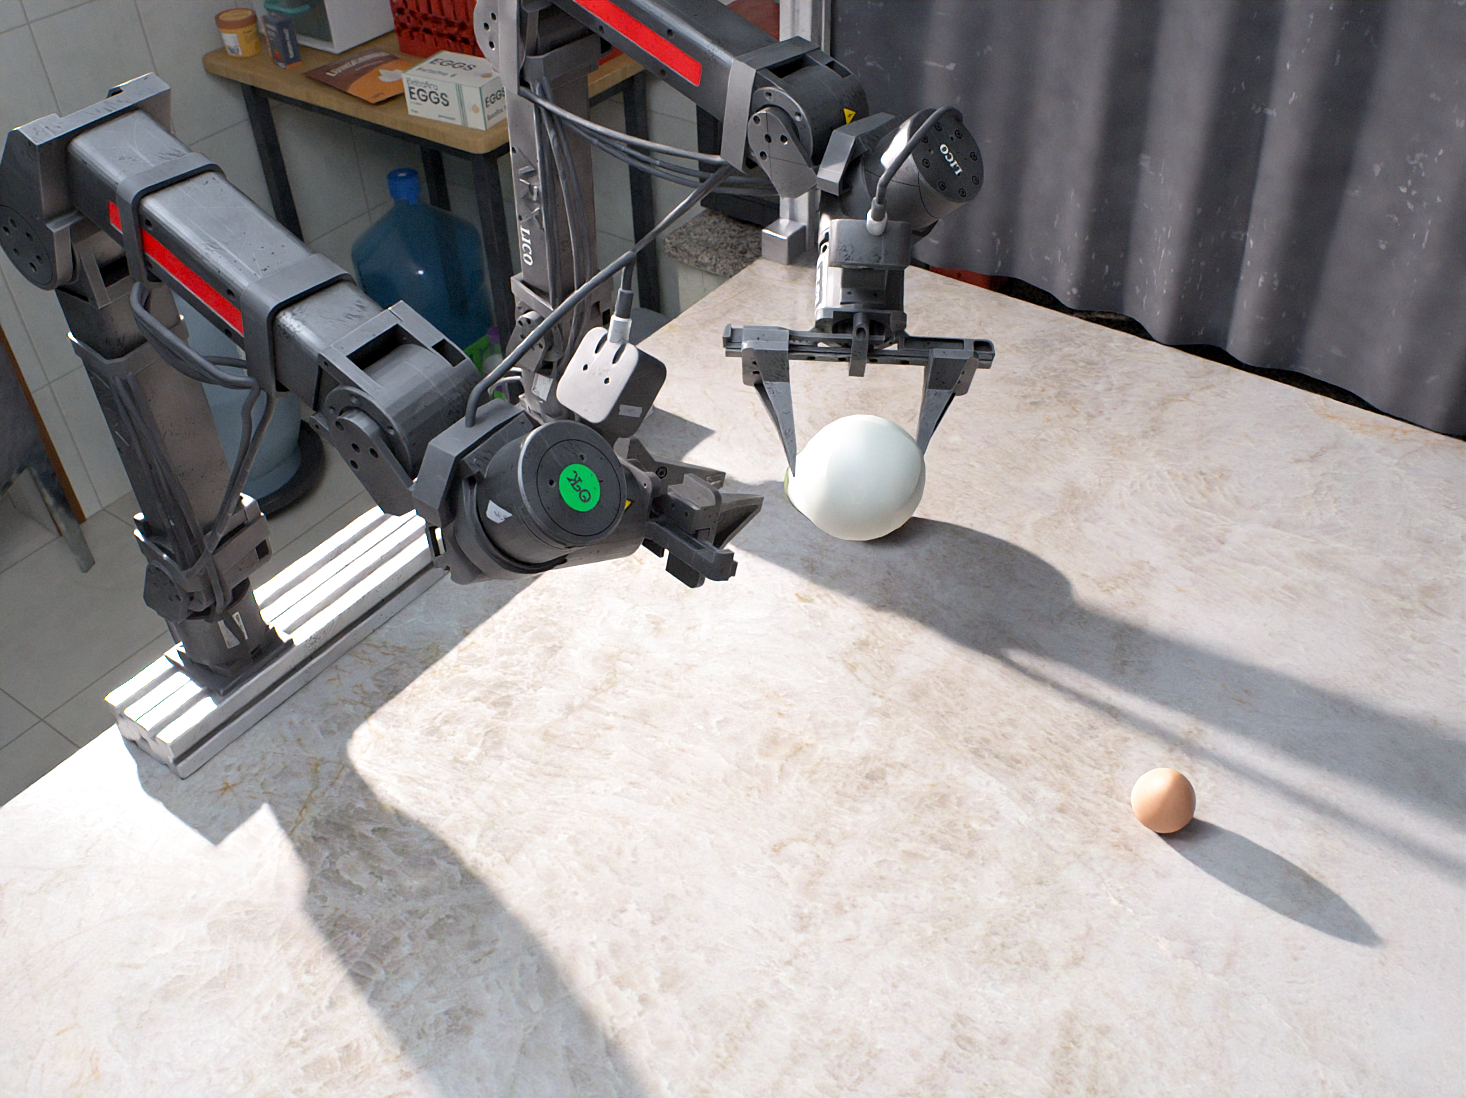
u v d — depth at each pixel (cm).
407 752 98.8
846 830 92.4
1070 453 124.3
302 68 232.5
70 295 77.4
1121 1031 80.4
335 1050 80.8
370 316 68.1
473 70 210.9
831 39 142.9
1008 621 107.6
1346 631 105.7
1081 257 139.6
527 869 90.6
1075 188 136.2
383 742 99.6
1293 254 126.1
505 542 64.5
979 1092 77.8
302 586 107.0
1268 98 120.2
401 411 65.0
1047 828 92.0
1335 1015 80.8
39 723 218.6
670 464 80.4
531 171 104.6
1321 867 88.9
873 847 91.2
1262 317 131.1
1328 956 83.8
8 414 218.9
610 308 116.4
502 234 225.7
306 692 103.7
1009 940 85.5
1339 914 86.1
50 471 233.4
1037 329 140.8
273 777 97.3
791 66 87.0
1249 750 96.8
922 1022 81.3
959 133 81.3
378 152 286.4
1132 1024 80.8
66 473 251.6
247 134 257.3
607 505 64.7
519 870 90.6
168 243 67.7
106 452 257.3
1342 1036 79.7
